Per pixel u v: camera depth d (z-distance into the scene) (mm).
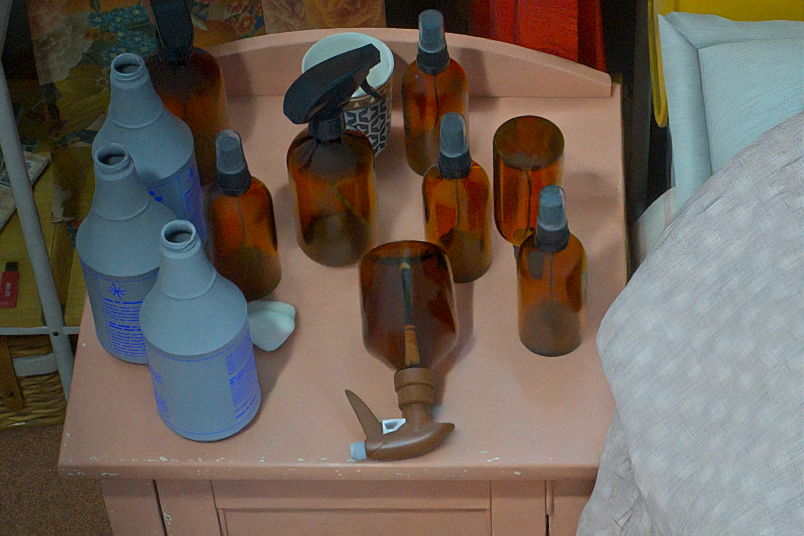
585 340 1996
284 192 2089
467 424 1937
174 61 1983
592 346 1992
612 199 2097
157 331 1818
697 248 1845
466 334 1996
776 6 2005
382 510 2018
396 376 1919
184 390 1854
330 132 1926
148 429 1923
